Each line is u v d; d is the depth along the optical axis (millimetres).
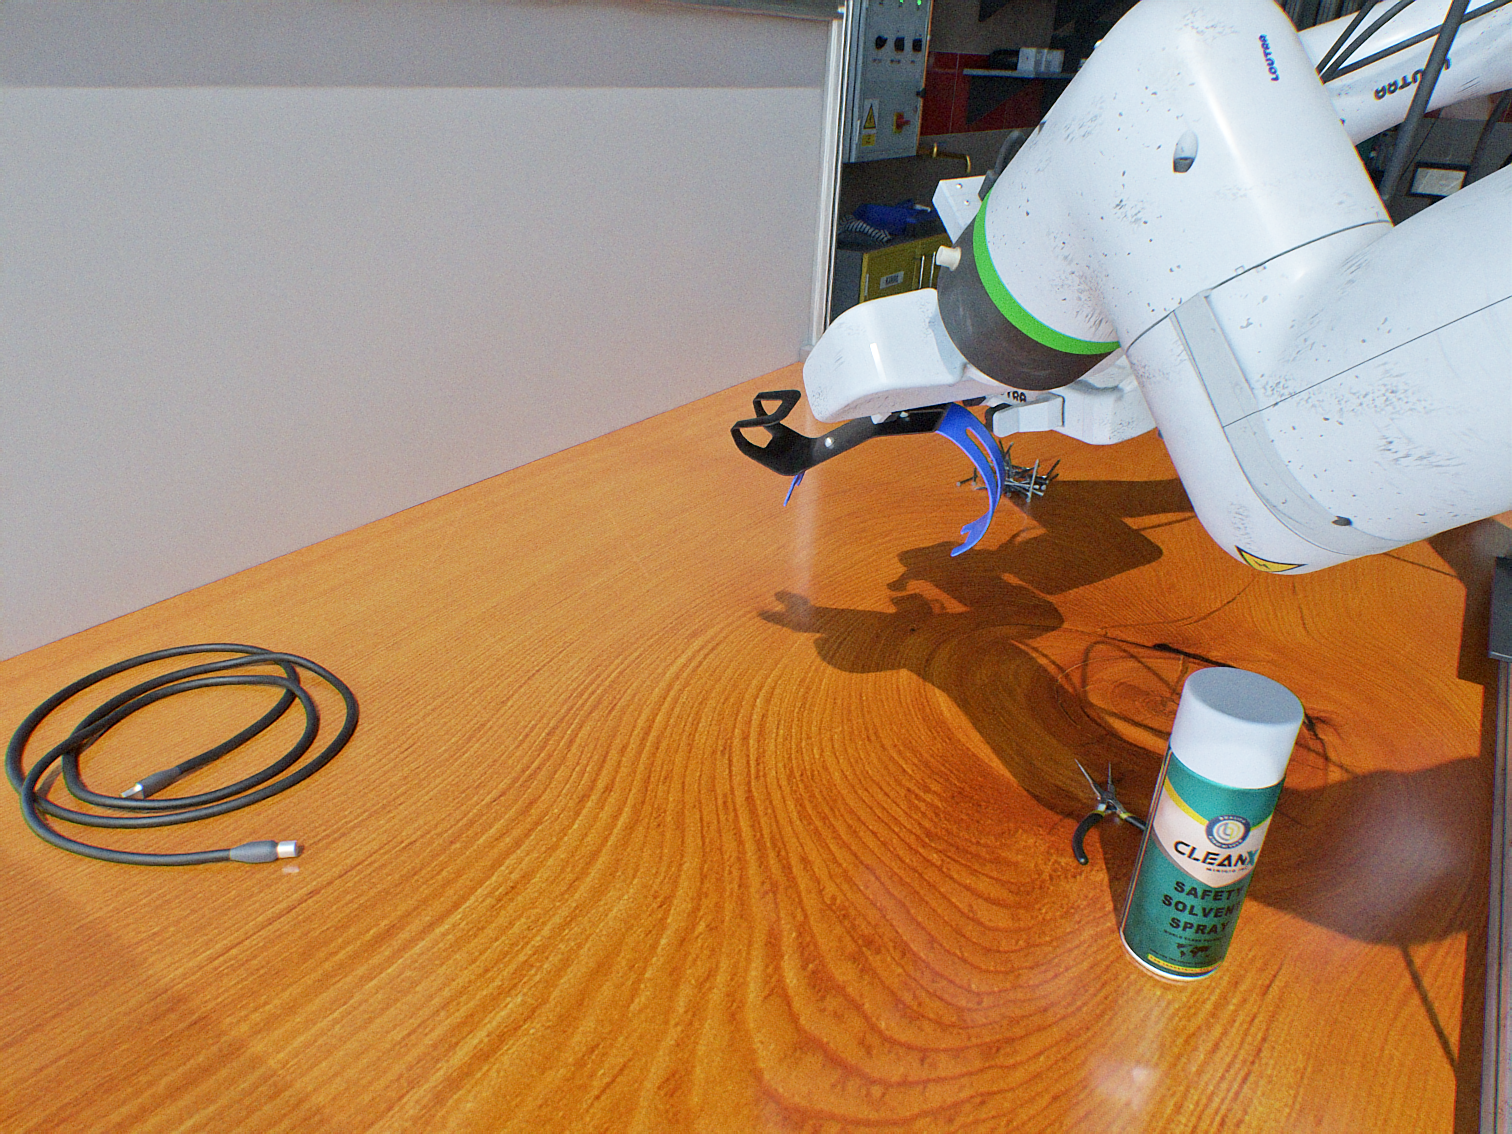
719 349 1649
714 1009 593
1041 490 1342
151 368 925
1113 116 393
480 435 1276
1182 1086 559
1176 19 381
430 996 594
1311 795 791
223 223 941
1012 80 4186
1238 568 1152
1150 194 388
